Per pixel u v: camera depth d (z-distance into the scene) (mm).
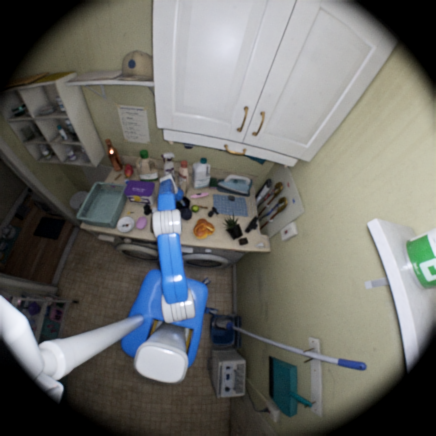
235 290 1550
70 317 1059
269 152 675
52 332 810
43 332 801
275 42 312
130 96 694
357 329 328
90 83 459
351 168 465
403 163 277
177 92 466
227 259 1345
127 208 937
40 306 748
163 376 260
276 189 995
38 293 876
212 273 1695
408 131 252
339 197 516
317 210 633
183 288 446
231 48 340
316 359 396
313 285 574
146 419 729
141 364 264
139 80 496
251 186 1211
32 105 501
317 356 396
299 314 608
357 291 373
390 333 230
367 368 242
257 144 647
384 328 251
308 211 693
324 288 512
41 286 943
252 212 1146
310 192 693
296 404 382
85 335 184
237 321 1206
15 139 615
